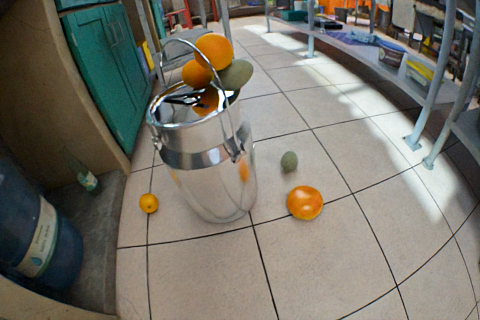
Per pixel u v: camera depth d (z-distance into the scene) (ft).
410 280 1.078
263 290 1.363
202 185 1.338
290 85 3.469
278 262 1.513
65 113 1.533
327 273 1.367
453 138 2.057
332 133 2.476
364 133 2.405
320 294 1.256
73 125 1.665
